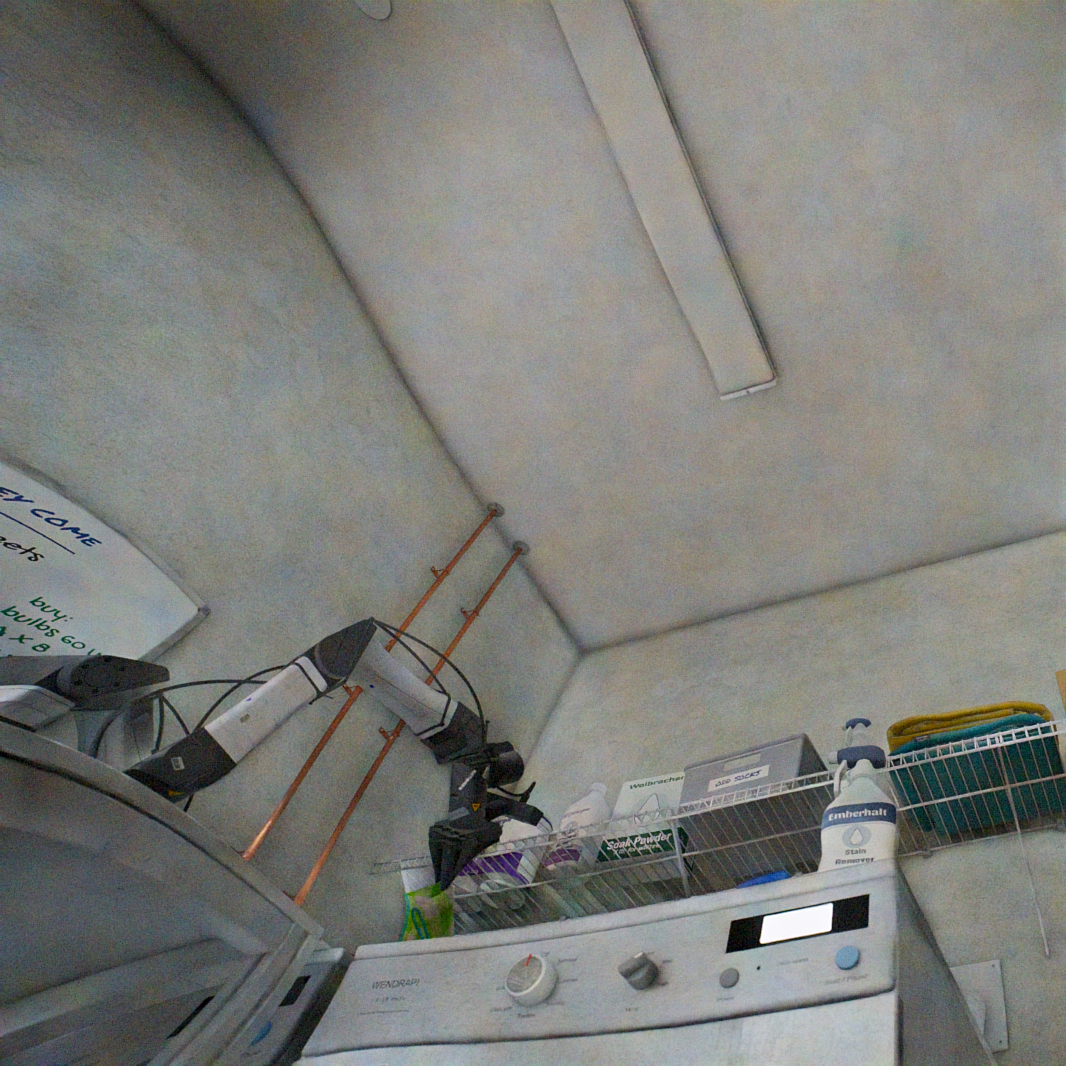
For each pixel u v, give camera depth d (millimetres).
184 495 1533
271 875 1524
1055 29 1855
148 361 1537
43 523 1333
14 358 1393
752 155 2013
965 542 2667
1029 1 1818
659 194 2007
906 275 2184
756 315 2240
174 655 1443
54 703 1110
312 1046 805
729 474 2515
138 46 1779
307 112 1898
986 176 2049
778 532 2637
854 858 906
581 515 2593
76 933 833
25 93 1585
